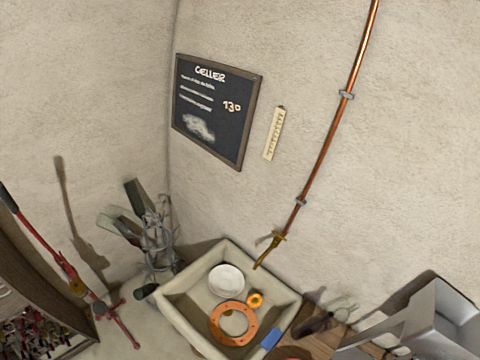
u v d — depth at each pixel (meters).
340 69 0.496
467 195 0.354
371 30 0.390
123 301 1.414
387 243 0.582
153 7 0.681
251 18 0.588
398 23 0.333
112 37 0.638
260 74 0.667
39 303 0.581
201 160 1.067
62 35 0.471
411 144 0.442
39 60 0.451
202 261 1.015
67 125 0.687
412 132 0.429
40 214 0.728
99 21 0.552
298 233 0.832
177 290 0.935
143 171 1.189
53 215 0.797
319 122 0.606
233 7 0.605
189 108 0.956
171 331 1.342
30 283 0.606
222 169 0.987
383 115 0.469
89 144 0.823
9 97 0.415
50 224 0.796
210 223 1.253
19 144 0.528
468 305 0.336
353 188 0.610
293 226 0.836
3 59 0.324
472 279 0.364
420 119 0.401
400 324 0.459
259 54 0.635
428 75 0.342
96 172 0.925
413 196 0.480
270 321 0.984
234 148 0.867
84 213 0.964
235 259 1.128
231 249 1.116
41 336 0.724
